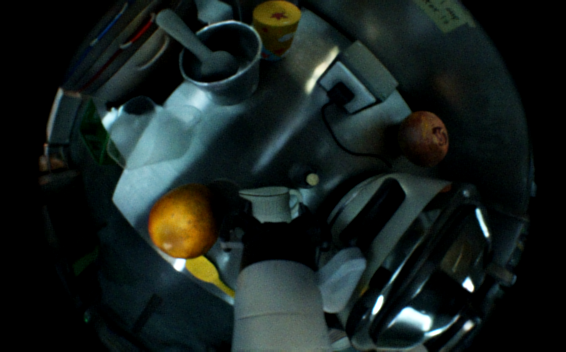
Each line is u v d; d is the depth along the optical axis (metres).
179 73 0.414
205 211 0.232
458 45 0.101
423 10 0.100
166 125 0.278
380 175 0.287
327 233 0.201
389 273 0.128
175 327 1.188
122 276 1.019
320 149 0.329
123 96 0.288
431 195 0.154
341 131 0.331
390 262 0.135
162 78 0.404
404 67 0.266
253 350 0.057
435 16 0.091
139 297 1.077
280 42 0.226
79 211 0.832
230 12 0.396
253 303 0.092
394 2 0.130
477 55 0.076
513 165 0.105
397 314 0.112
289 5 0.171
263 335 0.067
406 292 0.120
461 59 0.119
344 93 0.233
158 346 1.211
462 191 0.124
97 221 0.914
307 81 0.308
